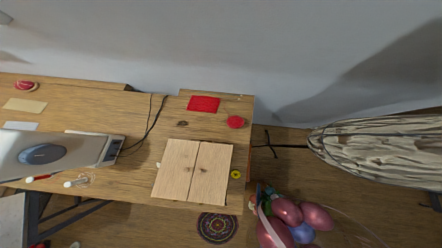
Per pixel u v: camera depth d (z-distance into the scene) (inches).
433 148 7.08
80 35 13.04
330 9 8.32
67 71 21.81
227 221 41.28
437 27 8.72
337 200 43.18
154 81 22.09
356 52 11.50
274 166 46.63
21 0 9.96
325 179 45.24
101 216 41.81
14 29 13.19
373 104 21.94
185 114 21.98
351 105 23.35
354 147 10.31
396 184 10.46
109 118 21.77
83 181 18.24
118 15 10.36
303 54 12.40
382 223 41.12
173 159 14.74
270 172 45.99
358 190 44.13
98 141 15.94
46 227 40.88
